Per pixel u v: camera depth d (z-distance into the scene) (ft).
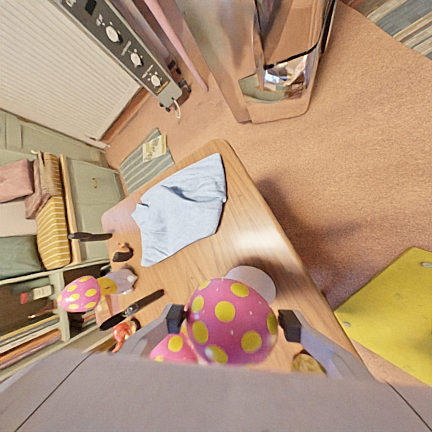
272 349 0.301
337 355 0.232
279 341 0.562
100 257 2.948
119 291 0.984
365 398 0.165
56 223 2.675
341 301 1.710
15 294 2.772
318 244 1.843
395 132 1.532
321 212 1.838
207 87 2.842
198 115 2.937
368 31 1.667
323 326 0.494
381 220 1.564
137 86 3.340
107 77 3.054
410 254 1.427
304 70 1.384
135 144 4.097
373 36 1.644
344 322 1.648
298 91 1.611
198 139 2.916
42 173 2.803
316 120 1.898
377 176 1.590
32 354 2.214
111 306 2.170
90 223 3.098
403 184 1.491
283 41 1.185
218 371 0.199
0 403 0.172
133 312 0.763
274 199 2.133
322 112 1.867
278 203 2.103
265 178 2.210
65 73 2.840
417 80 1.466
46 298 3.047
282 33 1.136
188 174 0.828
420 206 1.429
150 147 3.640
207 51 1.345
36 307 2.892
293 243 1.987
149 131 3.776
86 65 2.801
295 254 0.549
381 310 1.515
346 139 1.736
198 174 0.752
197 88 2.975
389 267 1.496
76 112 3.575
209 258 0.741
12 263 2.567
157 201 0.802
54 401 0.174
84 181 3.437
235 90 1.722
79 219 2.979
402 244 1.481
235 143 2.490
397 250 1.497
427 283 1.368
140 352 0.247
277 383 0.182
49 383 0.192
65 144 4.000
